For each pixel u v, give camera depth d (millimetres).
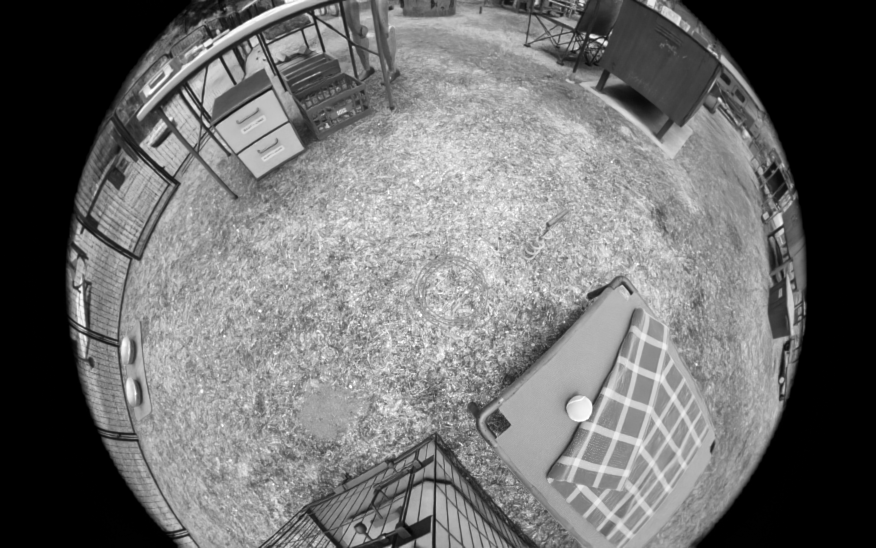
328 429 659
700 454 398
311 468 609
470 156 1045
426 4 1917
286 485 576
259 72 771
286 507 542
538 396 525
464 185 982
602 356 557
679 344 728
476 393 705
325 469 611
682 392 490
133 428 501
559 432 495
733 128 2177
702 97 654
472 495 577
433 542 187
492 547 472
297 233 908
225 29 1089
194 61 342
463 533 496
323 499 539
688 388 490
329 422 668
